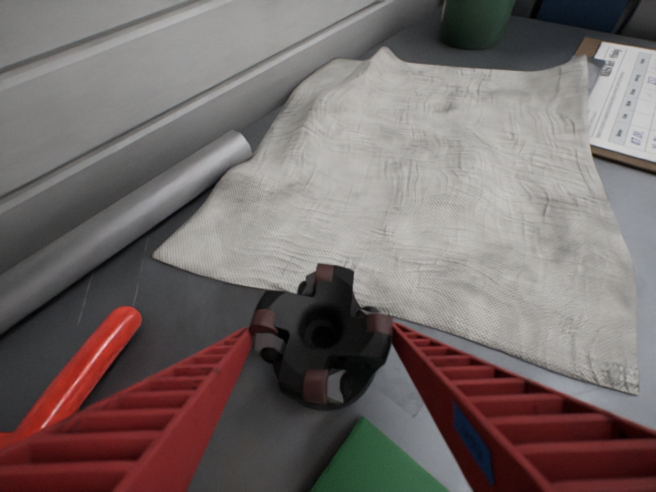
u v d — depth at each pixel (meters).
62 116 0.218
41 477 0.056
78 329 0.194
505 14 0.364
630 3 0.506
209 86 0.288
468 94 0.327
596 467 0.058
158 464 0.062
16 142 0.207
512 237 0.216
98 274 0.217
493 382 0.086
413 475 0.139
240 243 0.225
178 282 0.210
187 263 0.217
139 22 0.228
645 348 0.169
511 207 0.230
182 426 0.073
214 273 0.211
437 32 0.425
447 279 0.199
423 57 0.384
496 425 0.067
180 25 0.246
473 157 0.255
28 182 0.222
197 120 0.296
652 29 0.384
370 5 0.400
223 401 0.104
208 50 0.272
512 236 0.216
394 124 0.302
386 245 0.218
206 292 0.204
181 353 0.181
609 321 0.178
